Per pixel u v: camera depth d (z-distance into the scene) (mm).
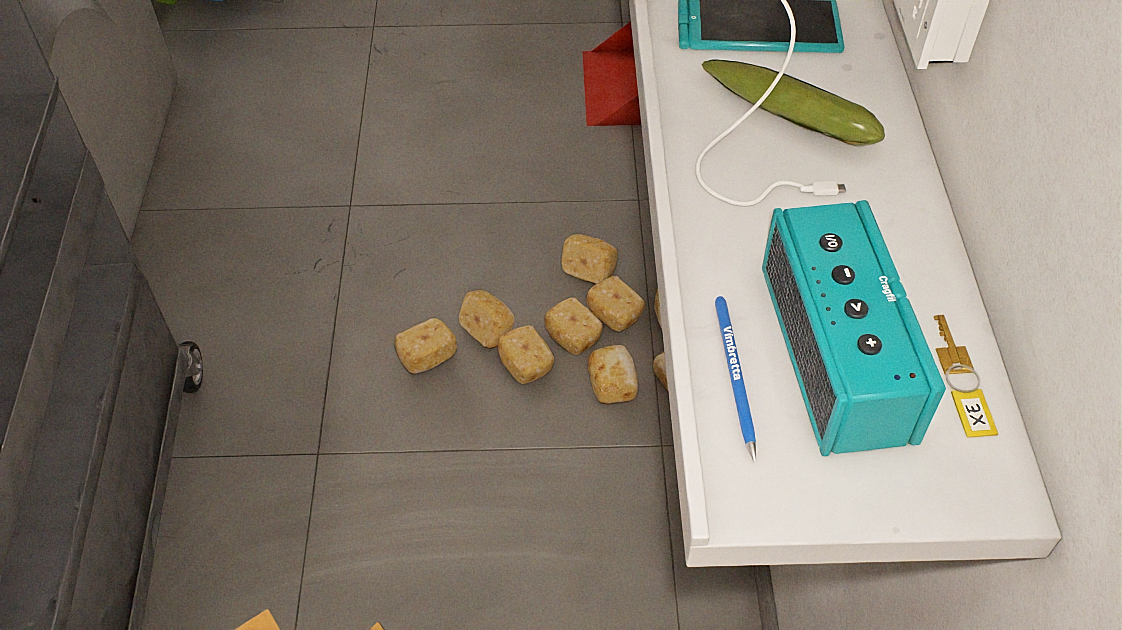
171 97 2527
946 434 765
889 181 918
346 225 2286
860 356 720
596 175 2374
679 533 1849
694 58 1017
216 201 2330
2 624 1378
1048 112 724
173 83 2543
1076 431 696
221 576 1804
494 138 2447
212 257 2233
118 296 1705
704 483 742
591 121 2478
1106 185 651
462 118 2488
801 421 772
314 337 2106
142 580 1636
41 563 1429
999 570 821
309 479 1915
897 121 964
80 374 1614
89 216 1511
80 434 1550
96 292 1710
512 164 2396
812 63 1012
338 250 2243
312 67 2600
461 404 2010
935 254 868
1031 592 767
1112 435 651
